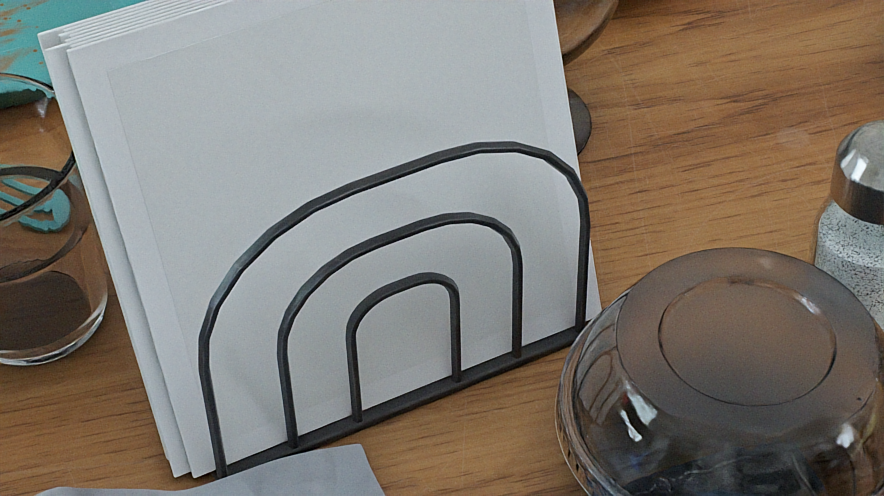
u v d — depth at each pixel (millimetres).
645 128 756
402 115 607
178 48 565
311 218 607
